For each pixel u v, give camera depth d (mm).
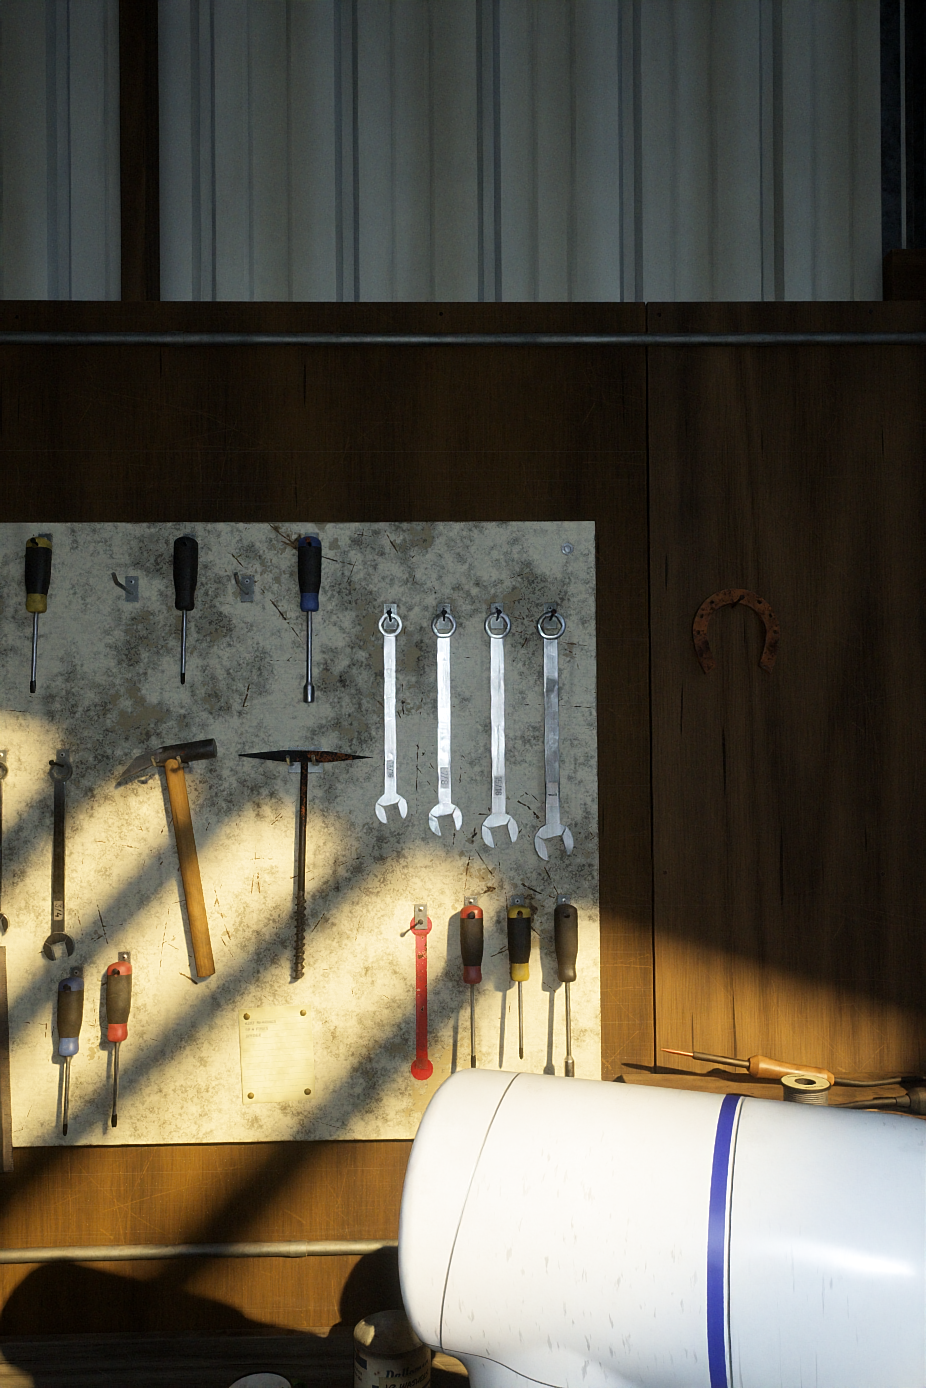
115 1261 1548
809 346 1601
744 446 1596
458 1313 509
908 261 1762
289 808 1546
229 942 1539
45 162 1776
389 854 1547
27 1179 1548
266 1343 1525
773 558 1593
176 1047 1534
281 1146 1557
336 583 1555
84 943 1535
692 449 1594
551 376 1592
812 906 1582
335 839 1546
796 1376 458
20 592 1545
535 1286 494
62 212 1794
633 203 1815
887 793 1588
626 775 1580
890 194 1804
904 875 1586
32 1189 1548
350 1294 1554
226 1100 1534
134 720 1544
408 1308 522
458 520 1584
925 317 1606
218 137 1783
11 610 1544
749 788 1584
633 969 1574
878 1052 1579
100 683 1544
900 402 1602
